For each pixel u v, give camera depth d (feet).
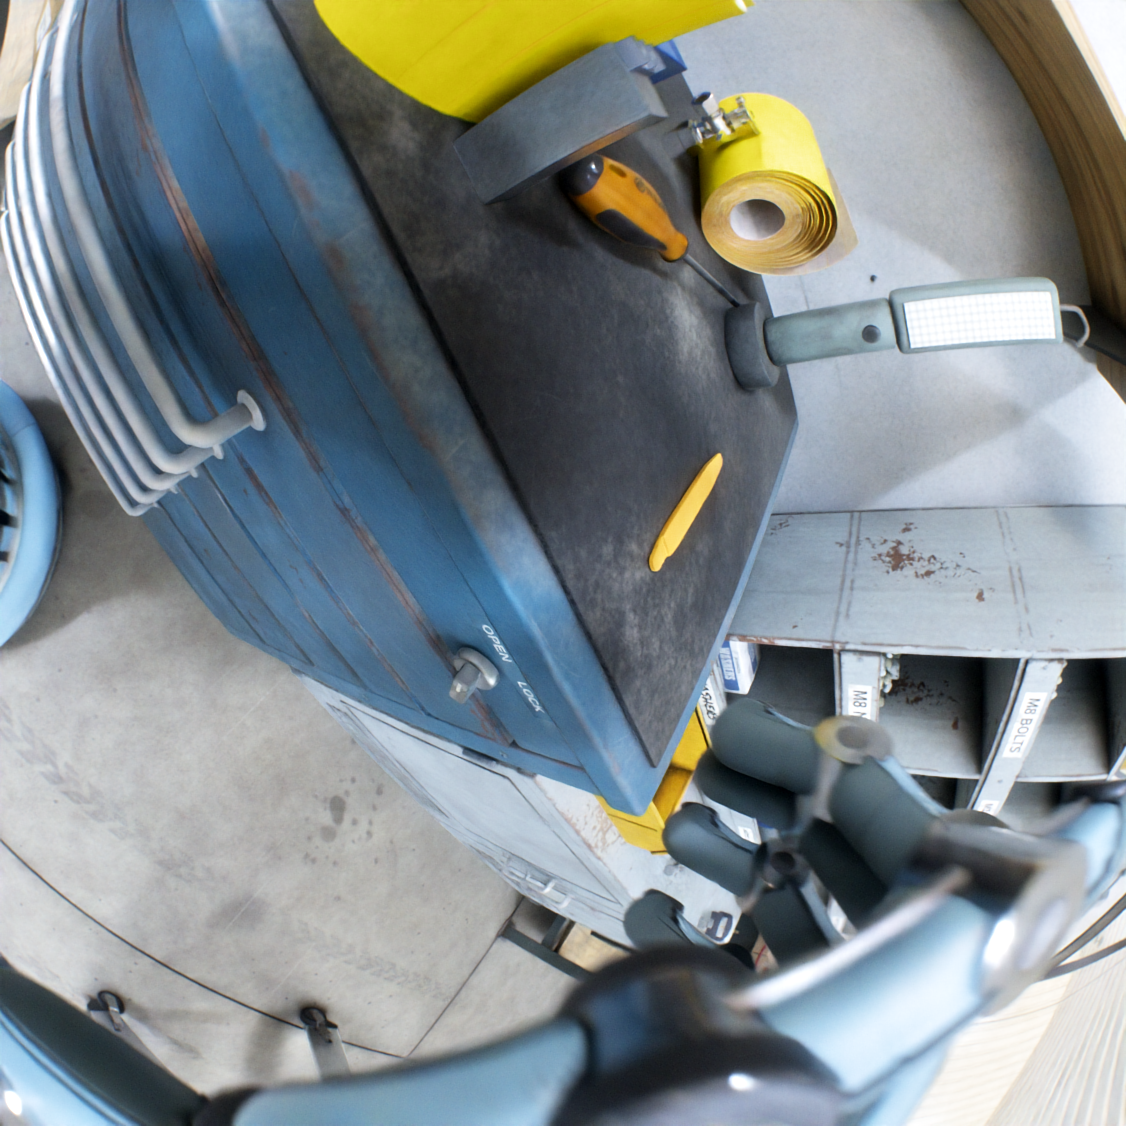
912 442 1.797
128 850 2.364
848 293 1.605
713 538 1.057
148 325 0.765
